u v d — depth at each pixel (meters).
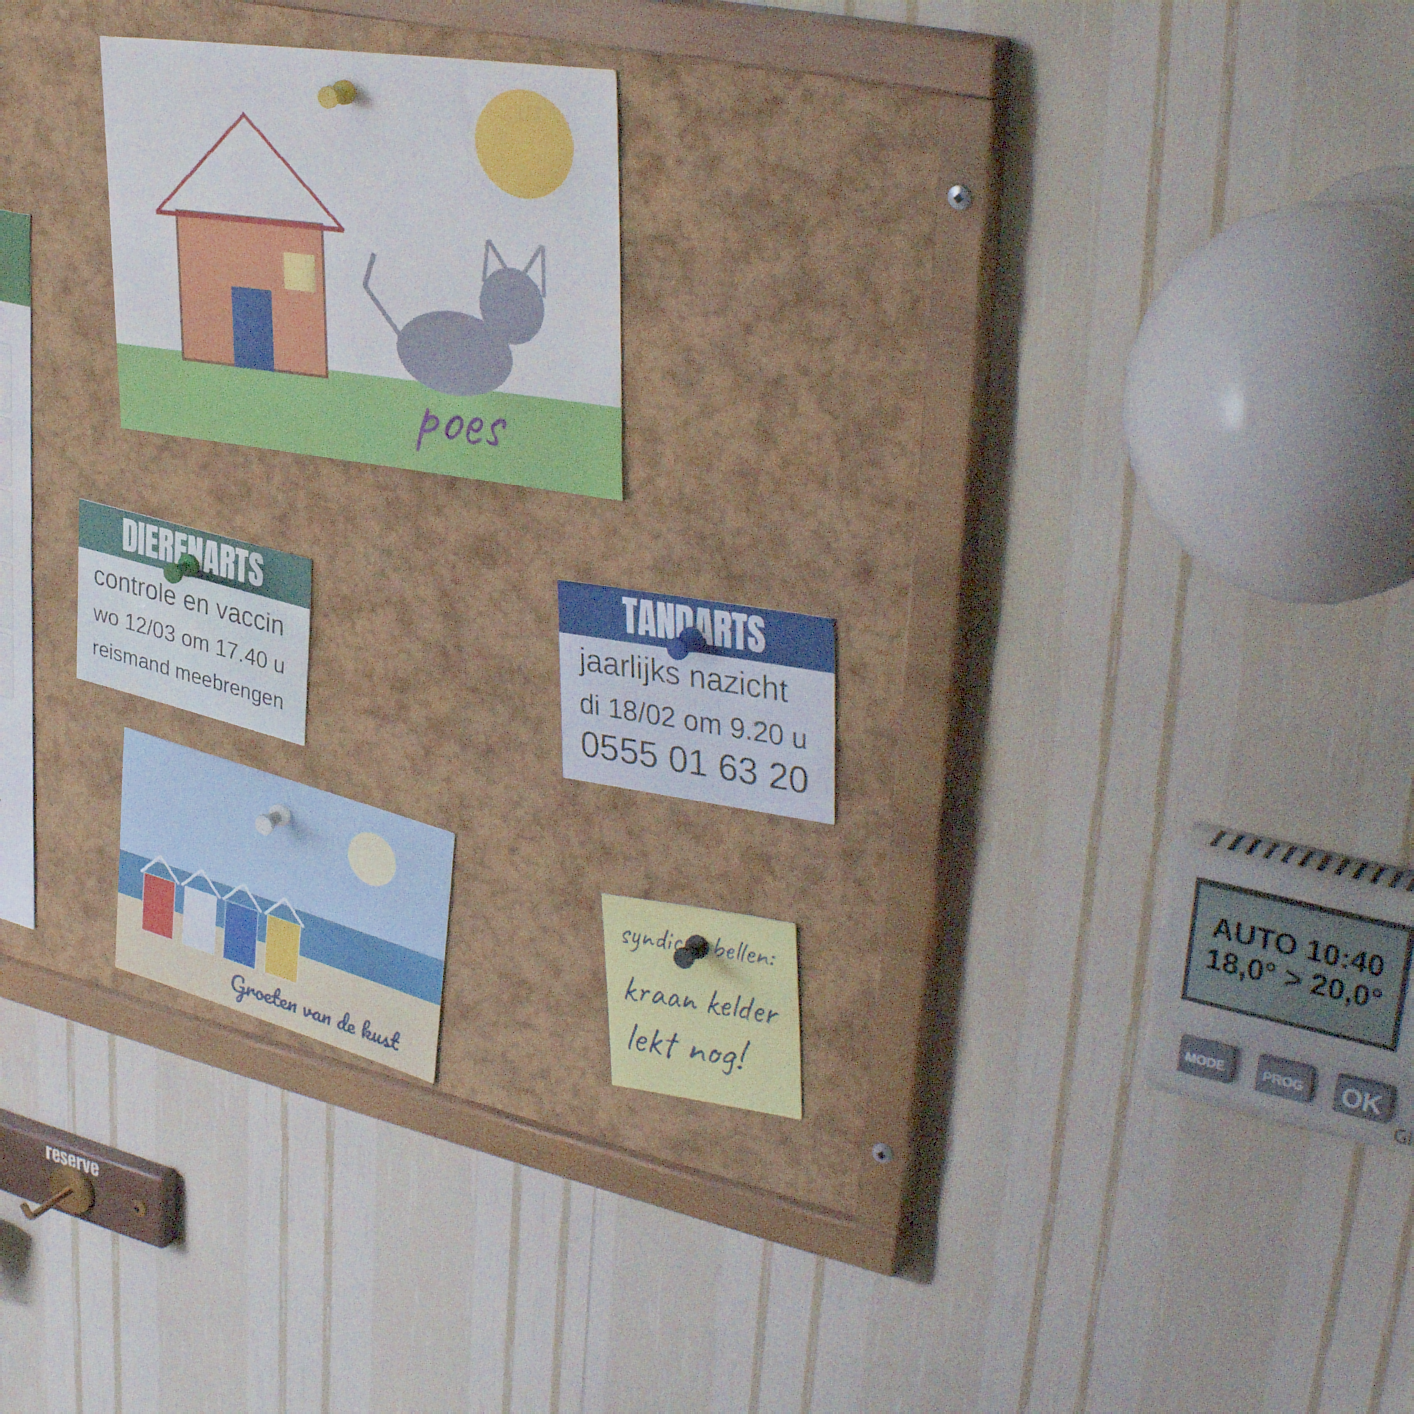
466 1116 1.208
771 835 1.107
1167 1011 1.022
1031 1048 1.083
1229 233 0.853
